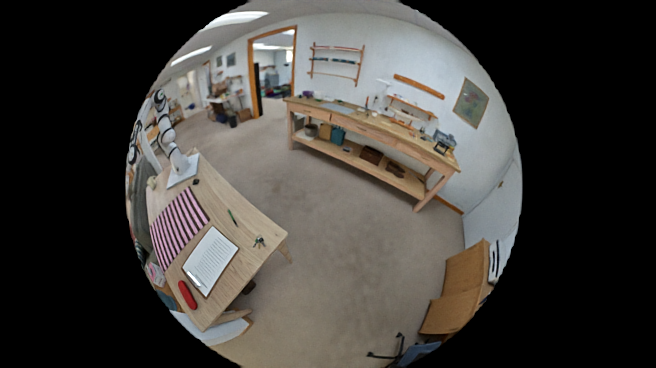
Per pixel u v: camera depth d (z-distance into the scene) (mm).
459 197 1600
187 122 3239
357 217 1551
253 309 786
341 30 1074
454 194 1640
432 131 1392
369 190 1863
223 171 1805
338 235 1380
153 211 476
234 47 1830
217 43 1387
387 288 1021
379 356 471
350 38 1124
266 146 2328
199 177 750
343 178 1966
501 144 710
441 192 1782
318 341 666
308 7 716
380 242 1357
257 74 2468
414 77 1109
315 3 602
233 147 2242
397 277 1094
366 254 1259
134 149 190
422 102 1252
